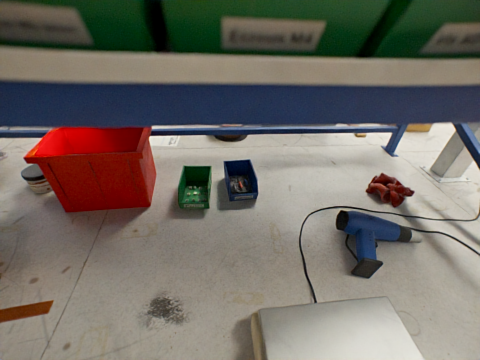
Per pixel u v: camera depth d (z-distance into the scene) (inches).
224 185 37.13
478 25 10.19
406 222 32.79
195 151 44.22
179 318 22.13
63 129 31.84
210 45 9.91
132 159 28.01
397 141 45.31
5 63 8.57
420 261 28.07
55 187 28.75
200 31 9.32
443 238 30.92
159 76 9.38
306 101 11.00
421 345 21.43
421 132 54.78
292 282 25.36
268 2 8.53
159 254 27.24
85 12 8.41
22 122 10.26
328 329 18.32
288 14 8.98
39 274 24.85
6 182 35.48
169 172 39.04
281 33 9.64
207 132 39.94
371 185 36.75
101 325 21.43
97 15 8.52
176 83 9.77
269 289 24.66
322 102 11.13
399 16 9.53
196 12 8.65
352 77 10.27
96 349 20.07
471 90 11.56
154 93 9.96
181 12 8.61
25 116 10.09
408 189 36.68
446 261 28.27
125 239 28.60
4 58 8.46
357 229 28.54
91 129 32.45
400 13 9.49
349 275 26.26
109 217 31.12
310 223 31.89
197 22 8.99
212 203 33.98
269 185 37.61
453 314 23.66
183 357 19.85
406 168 43.06
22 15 8.42
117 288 24.02
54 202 32.75
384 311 19.56
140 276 25.10
